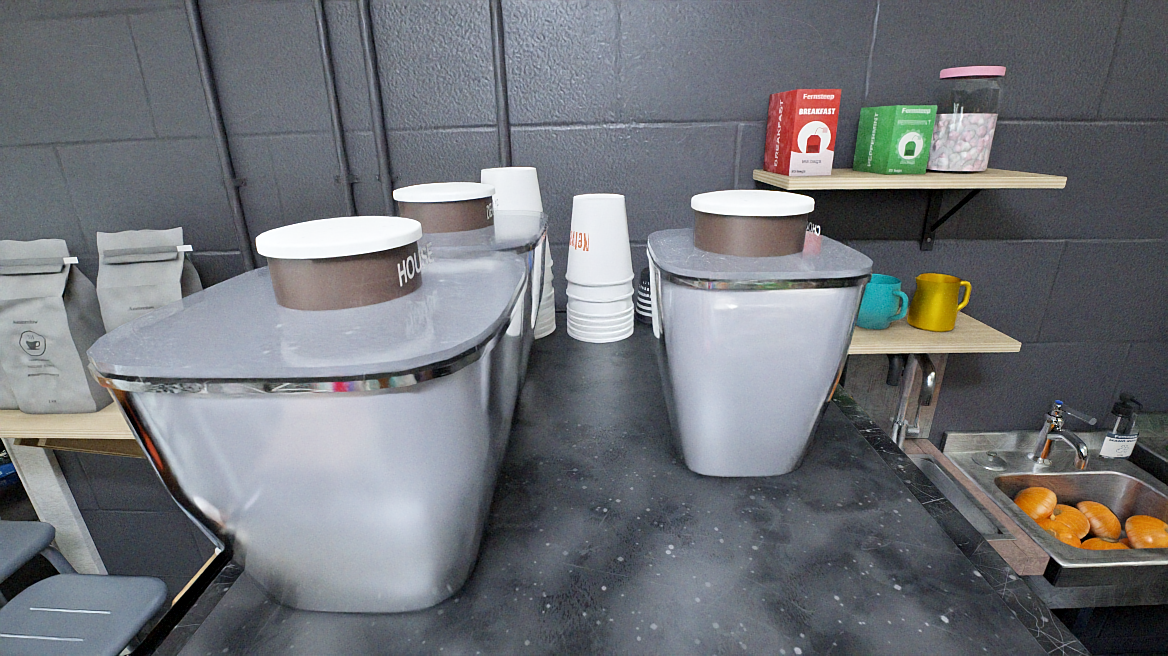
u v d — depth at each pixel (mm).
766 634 249
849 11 899
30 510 2351
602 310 589
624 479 365
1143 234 1016
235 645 247
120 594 999
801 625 253
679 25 914
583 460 387
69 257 863
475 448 229
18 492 2477
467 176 1015
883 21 902
